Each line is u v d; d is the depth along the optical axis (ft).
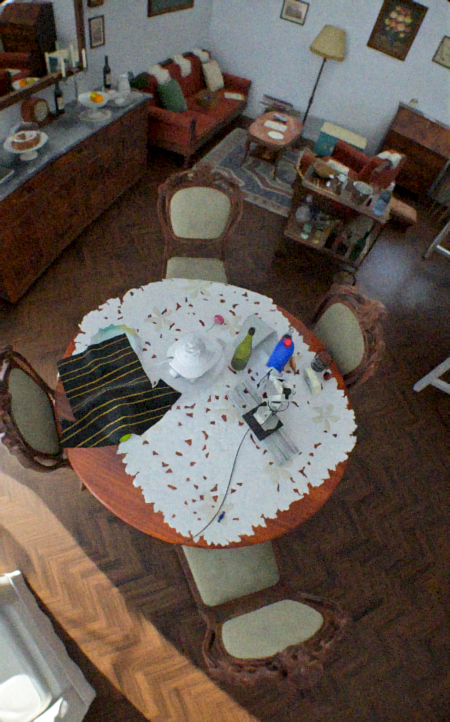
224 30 12.219
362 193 8.037
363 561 6.803
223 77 13.359
